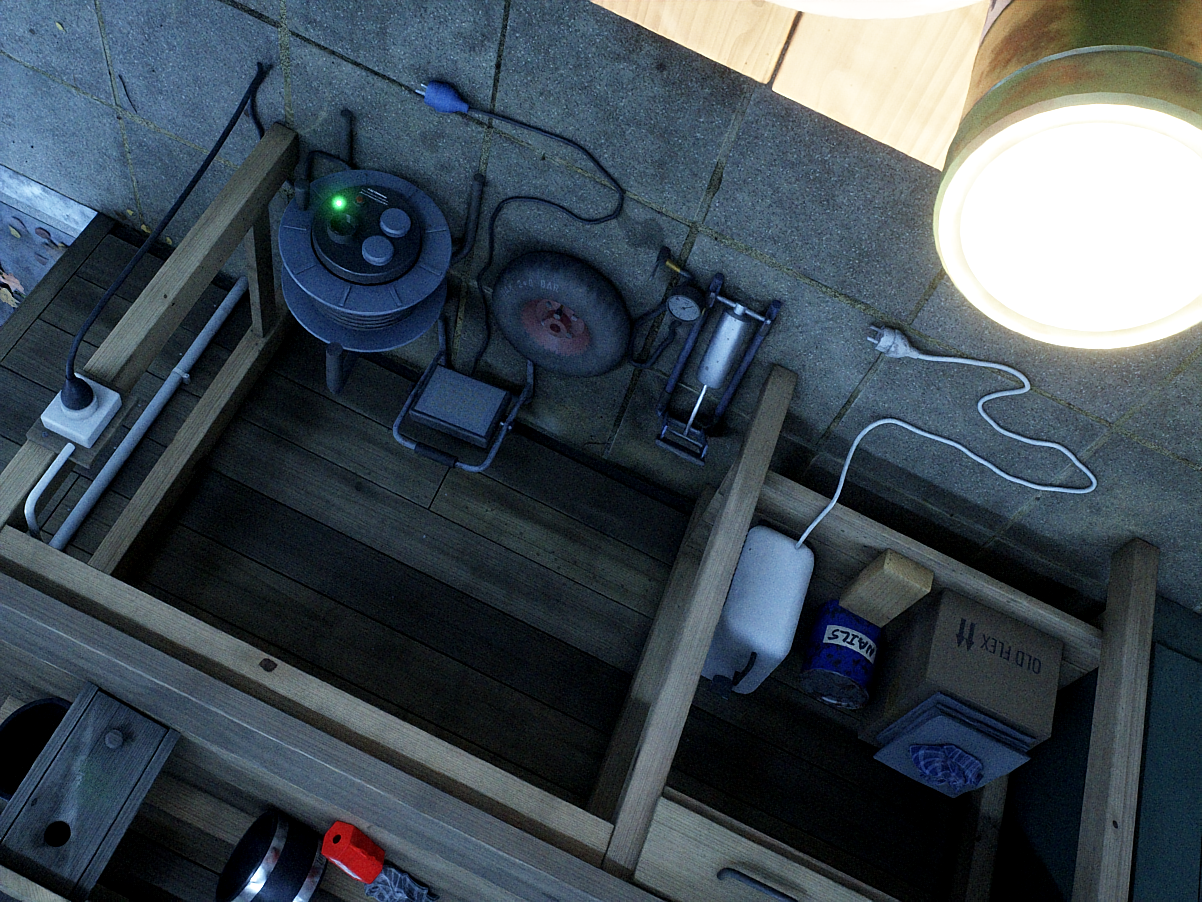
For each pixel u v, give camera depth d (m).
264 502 2.070
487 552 2.116
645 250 1.770
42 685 1.648
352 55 1.693
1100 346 0.335
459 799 1.378
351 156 1.869
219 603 1.962
